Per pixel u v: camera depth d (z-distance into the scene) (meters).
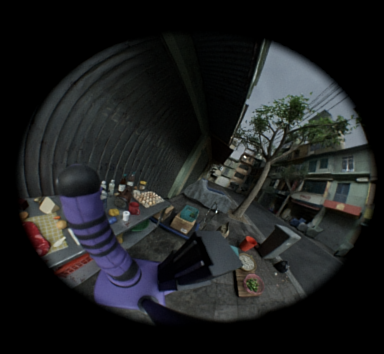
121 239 0.460
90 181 0.089
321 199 2.308
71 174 0.056
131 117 0.525
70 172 0.055
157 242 0.848
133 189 0.873
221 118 1.439
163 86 0.489
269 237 1.063
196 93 0.824
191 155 2.405
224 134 2.005
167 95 0.622
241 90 0.517
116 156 0.655
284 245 0.687
